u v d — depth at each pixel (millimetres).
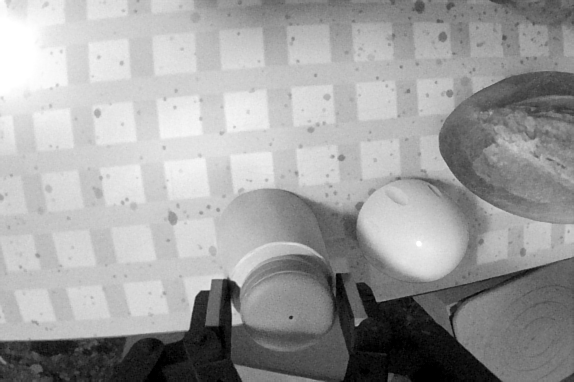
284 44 265
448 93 301
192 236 261
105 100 236
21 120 220
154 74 244
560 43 324
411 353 159
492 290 682
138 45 239
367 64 282
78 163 235
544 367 738
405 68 290
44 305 233
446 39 296
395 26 285
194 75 251
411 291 309
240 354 701
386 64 286
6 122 217
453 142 270
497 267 329
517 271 339
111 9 231
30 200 226
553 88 252
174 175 254
